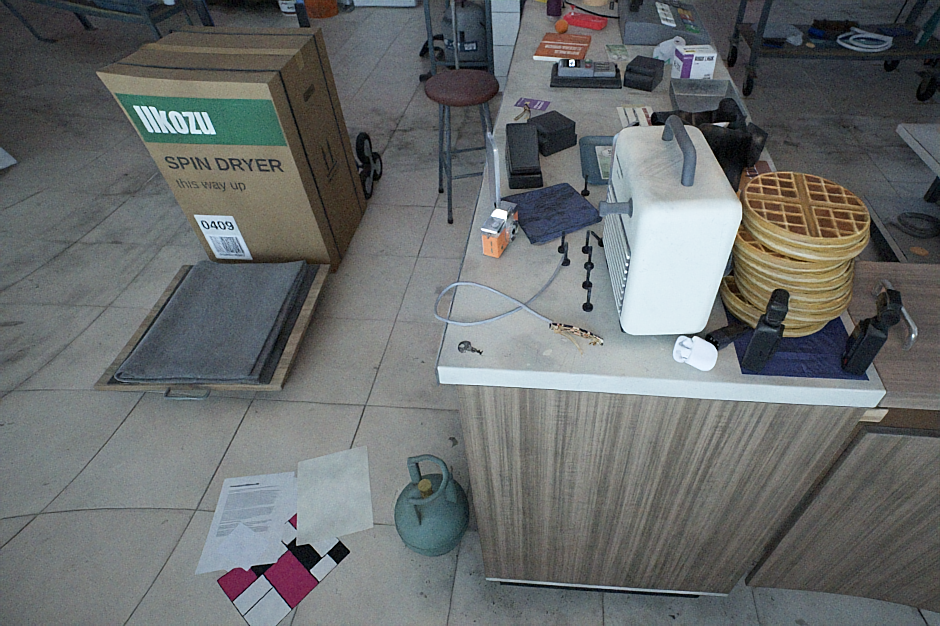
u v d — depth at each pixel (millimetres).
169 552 1520
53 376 1971
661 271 714
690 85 1445
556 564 1275
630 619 1395
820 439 847
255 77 1801
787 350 811
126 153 3139
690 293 744
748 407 802
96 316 2185
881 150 3161
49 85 3725
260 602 1423
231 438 1779
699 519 1064
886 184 2894
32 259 2440
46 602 1470
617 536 1144
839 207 766
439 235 2572
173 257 2455
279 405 1874
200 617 1405
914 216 2391
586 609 1413
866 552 1154
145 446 1758
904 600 1302
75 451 1754
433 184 2896
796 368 787
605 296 897
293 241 2255
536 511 1089
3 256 2451
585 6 2039
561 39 1739
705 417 827
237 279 2128
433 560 1503
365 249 2494
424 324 2150
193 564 1495
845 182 2907
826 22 3718
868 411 790
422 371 1980
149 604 1435
